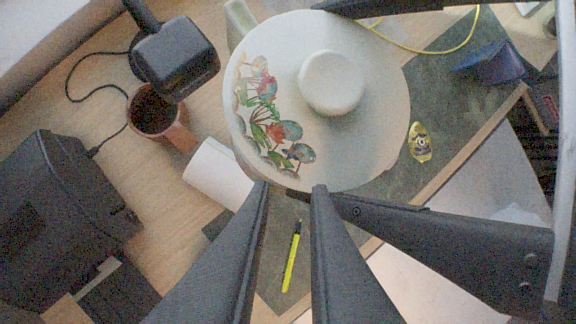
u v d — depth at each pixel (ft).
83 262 1.193
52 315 1.510
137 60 0.825
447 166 1.969
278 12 1.787
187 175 1.466
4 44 1.208
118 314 1.386
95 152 1.477
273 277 1.747
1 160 1.479
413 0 0.386
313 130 0.410
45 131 1.209
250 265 0.221
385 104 0.442
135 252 1.619
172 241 1.658
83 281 1.248
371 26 1.859
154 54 0.818
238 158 0.593
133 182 1.628
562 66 0.265
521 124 5.668
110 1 1.543
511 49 1.687
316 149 0.414
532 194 2.198
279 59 0.421
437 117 1.958
